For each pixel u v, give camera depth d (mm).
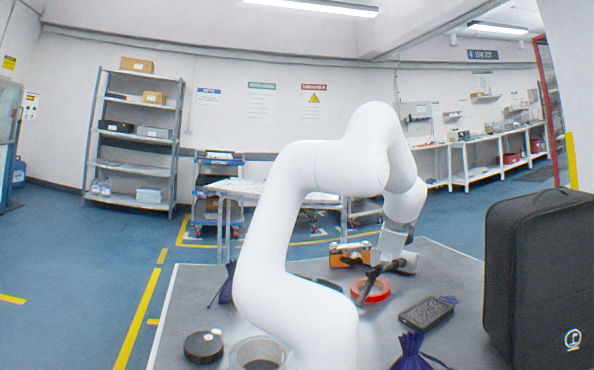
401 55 4559
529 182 3065
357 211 2713
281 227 311
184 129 3343
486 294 305
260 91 3852
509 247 289
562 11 1397
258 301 216
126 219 2250
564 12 1381
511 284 254
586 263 223
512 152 4498
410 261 561
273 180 348
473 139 3676
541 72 1883
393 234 431
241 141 3490
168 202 2730
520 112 4956
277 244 294
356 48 4385
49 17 3223
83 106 3050
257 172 3362
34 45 3074
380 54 4170
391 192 405
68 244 1433
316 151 351
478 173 3673
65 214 1929
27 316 648
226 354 282
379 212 2713
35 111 2218
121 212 2403
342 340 163
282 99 3891
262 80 3932
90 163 2474
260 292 225
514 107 4792
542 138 4431
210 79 3735
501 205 371
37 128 2704
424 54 4700
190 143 3295
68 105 2983
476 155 4189
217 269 593
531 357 178
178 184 3019
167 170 2903
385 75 4487
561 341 176
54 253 1249
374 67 4451
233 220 2371
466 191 3279
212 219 2333
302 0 2684
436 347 274
